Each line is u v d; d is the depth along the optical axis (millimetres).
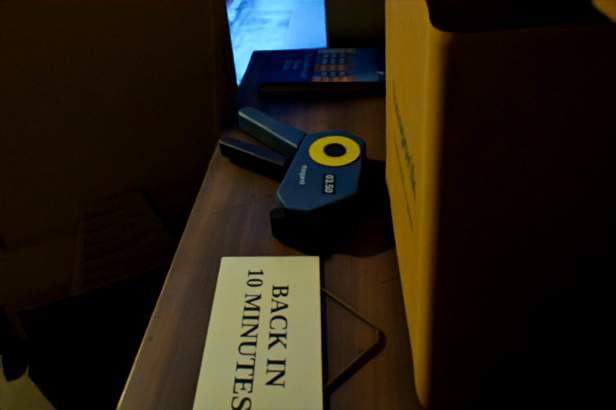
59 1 1135
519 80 257
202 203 625
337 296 484
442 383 361
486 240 302
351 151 616
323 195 556
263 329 459
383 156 661
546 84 256
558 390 349
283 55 913
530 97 260
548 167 276
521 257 305
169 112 1320
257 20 3616
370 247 531
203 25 1250
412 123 367
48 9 1135
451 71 259
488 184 285
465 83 260
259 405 401
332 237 550
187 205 1428
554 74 253
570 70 251
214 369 432
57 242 1360
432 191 298
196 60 1282
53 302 1513
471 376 355
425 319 345
